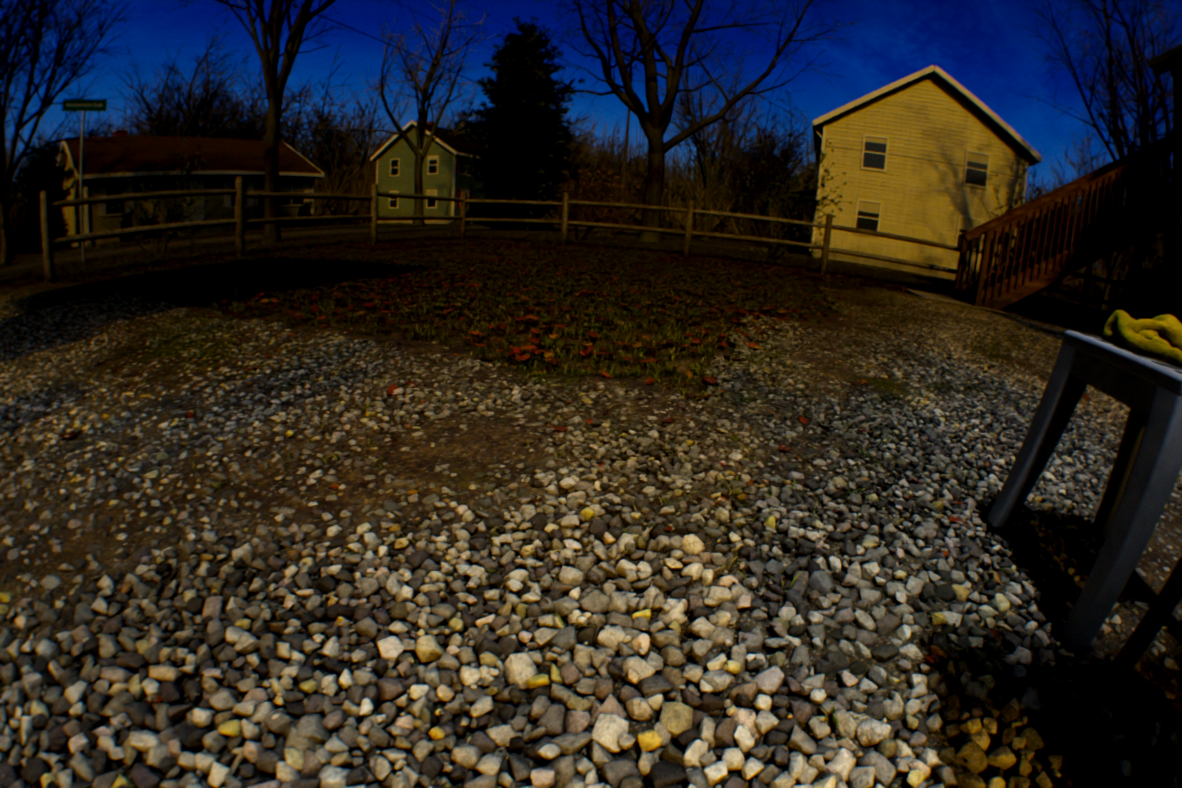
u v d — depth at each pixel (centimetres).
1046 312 815.9
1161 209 495.4
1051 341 388.2
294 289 319.3
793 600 67.7
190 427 98.5
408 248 755.3
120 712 32.4
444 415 123.3
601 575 72.6
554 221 1030.3
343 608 57.1
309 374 144.6
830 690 52.4
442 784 37.7
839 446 123.6
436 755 41.4
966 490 103.8
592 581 71.6
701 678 54.4
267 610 53.6
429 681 49.6
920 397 172.6
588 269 528.4
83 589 45.1
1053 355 308.1
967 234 702.9
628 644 60.0
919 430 139.2
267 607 54.8
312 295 303.9
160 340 166.6
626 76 1375.1
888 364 221.3
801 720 48.4
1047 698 45.4
